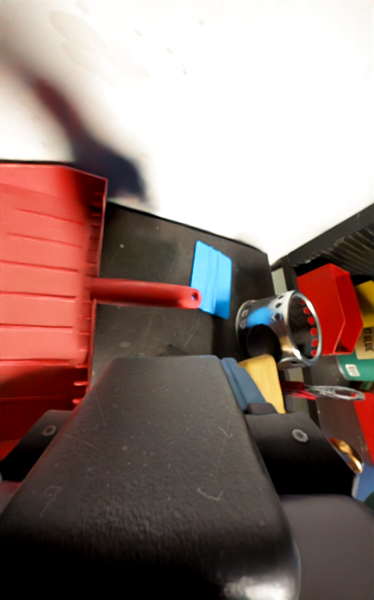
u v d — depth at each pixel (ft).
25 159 0.658
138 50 0.429
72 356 0.612
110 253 0.777
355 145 0.646
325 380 1.211
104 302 0.573
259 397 0.234
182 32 0.405
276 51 0.433
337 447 0.636
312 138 0.629
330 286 1.141
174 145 0.655
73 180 0.666
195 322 0.870
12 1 0.343
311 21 0.386
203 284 0.928
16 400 0.512
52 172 0.629
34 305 0.598
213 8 0.372
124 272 0.782
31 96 0.493
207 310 0.895
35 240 0.647
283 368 0.819
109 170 0.732
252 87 0.502
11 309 0.566
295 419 0.168
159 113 0.560
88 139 0.617
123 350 0.700
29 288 0.604
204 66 0.461
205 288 0.927
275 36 0.410
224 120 0.582
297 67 0.460
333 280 1.127
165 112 0.558
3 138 0.584
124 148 0.655
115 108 0.540
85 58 0.435
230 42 0.421
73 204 0.748
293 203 0.924
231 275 1.056
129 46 0.422
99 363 0.652
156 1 0.362
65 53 0.423
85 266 0.708
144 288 0.606
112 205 0.907
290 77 0.479
